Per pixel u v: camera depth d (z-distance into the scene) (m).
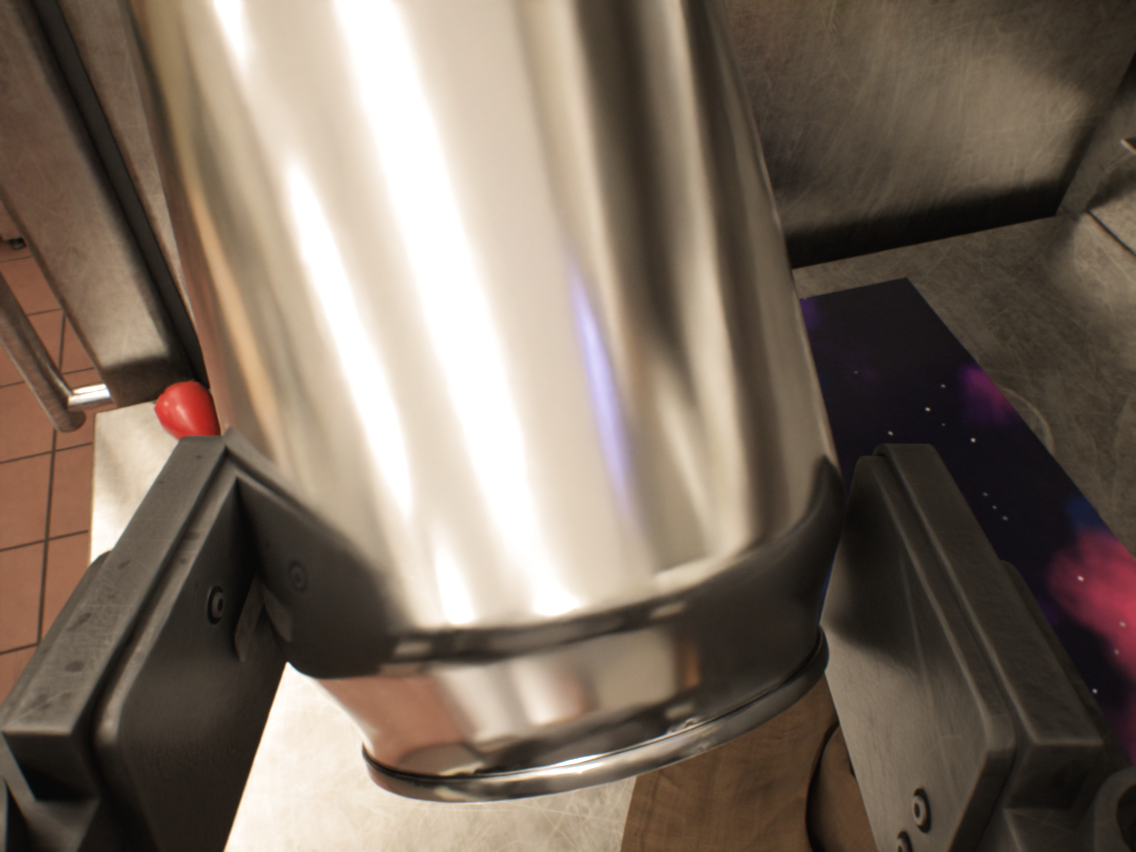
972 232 0.699
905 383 0.566
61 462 1.664
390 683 0.081
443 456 0.076
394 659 0.079
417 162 0.075
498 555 0.076
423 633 0.077
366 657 0.081
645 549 0.076
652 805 0.403
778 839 0.366
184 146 0.086
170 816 0.077
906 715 0.084
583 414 0.076
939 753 0.077
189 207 0.087
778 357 0.087
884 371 0.573
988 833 0.072
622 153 0.079
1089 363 0.580
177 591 0.079
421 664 0.079
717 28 0.091
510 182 0.076
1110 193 0.657
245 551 0.095
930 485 0.090
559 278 0.076
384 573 0.078
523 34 0.076
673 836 0.394
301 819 0.401
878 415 0.548
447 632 0.077
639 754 0.081
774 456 0.084
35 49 0.417
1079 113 0.638
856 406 0.552
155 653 0.074
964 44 0.566
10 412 1.742
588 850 0.393
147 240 0.517
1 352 1.845
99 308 0.527
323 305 0.078
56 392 0.619
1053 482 0.517
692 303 0.080
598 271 0.077
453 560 0.076
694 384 0.079
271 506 0.086
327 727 0.428
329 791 0.409
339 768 0.415
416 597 0.077
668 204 0.080
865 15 0.530
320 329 0.078
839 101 0.571
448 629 0.077
